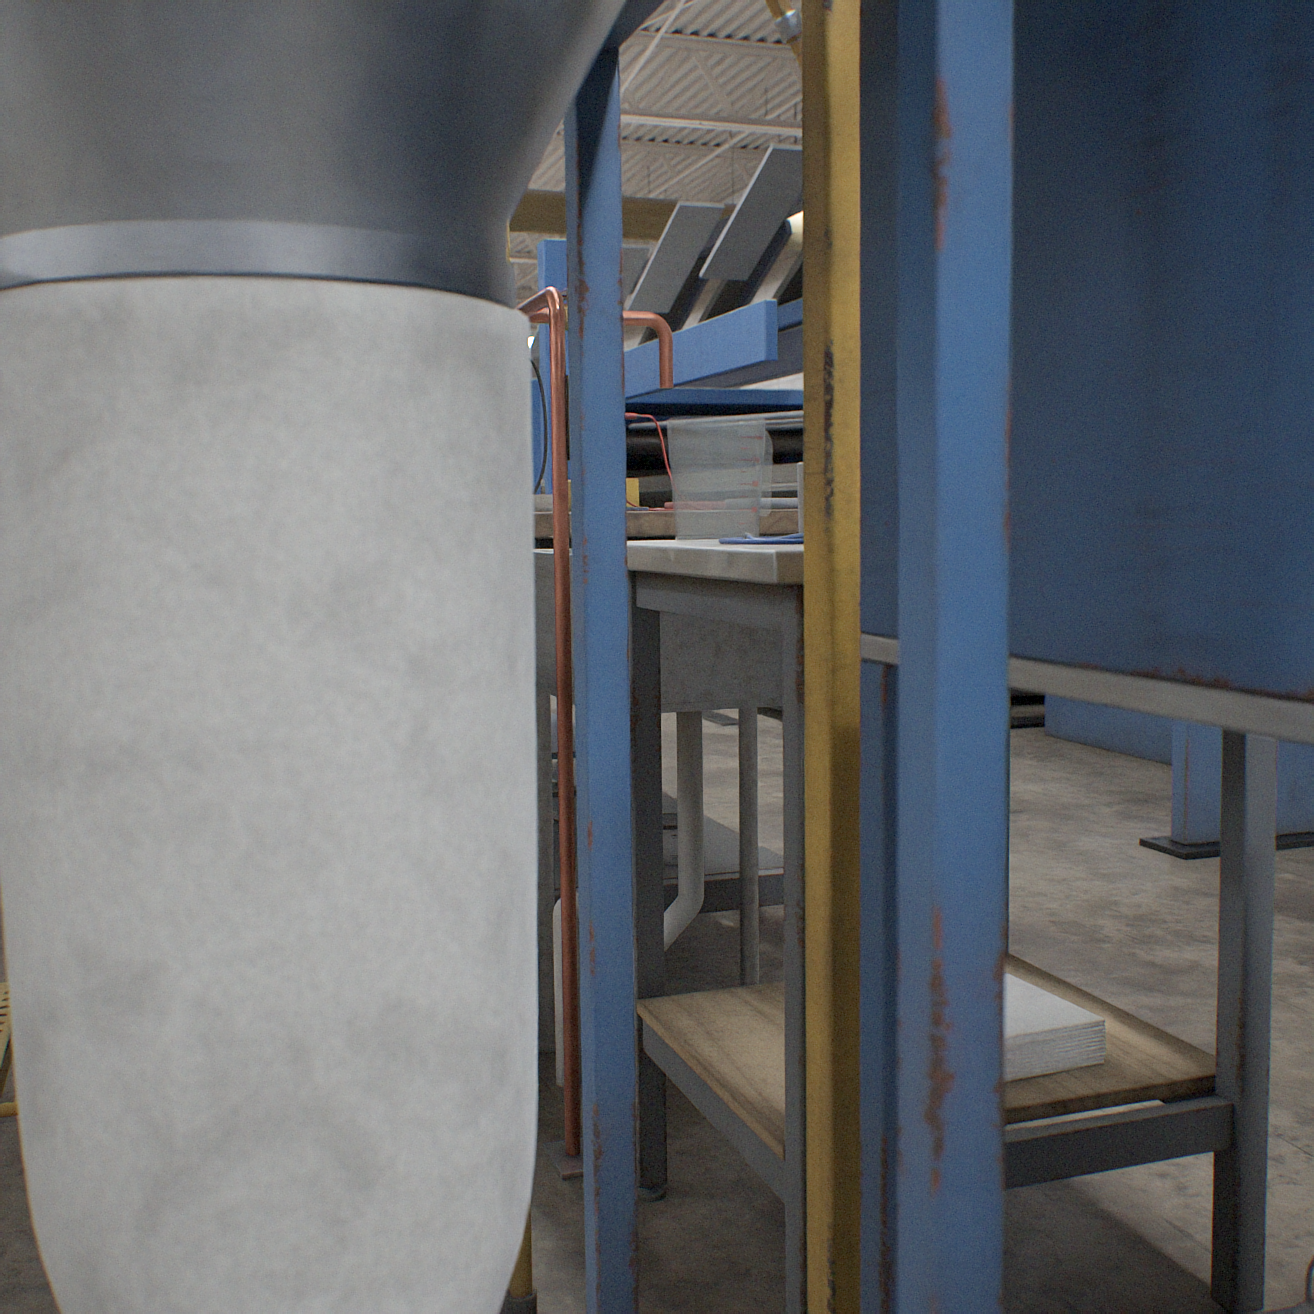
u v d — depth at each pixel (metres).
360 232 0.751
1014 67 0.885
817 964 1.225
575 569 1.274
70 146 0.729
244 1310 0.772
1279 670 0.696
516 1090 0.856
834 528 1.173
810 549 1.203
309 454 0.738
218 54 0.700
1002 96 0.672
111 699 0.740
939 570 0.682
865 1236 1.148
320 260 0.741
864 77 1.068
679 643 1.952
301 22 0.701
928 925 0.703
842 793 1.195
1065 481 0.853
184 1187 0.758
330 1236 0.784
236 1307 0.771
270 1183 0.769
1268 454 0.697
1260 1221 1.546
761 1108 1.489
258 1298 0.774
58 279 0.746
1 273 0.765
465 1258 0.818
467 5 0.739
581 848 1.294
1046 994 1.676
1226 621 0.729
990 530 0.688
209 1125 0.757
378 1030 0.780
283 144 0.730
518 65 0.788
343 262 0.747
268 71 0.709
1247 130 0.701
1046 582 0.876
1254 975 1.517
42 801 0.765
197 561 0.730
